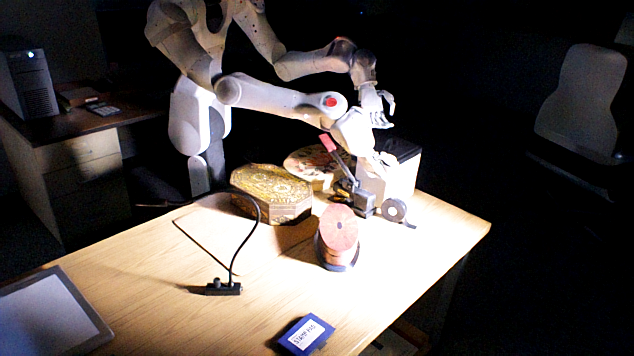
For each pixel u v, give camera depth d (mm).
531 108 4758
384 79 4636
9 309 1004
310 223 1400
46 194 2312
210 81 1241
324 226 1275
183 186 3277
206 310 1066
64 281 1093
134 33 2881
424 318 2280
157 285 1129
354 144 1196
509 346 2152
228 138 2959
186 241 1291
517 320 2304
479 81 5055
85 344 936
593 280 2617
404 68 4452
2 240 2622
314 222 1406
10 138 2474
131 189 3199
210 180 1711
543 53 4495
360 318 1072
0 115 2406
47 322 979
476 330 2229
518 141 4393
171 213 1410
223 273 1182
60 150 2259
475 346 2141
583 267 2718
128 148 3377
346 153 1724
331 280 1183
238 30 3697
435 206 1539
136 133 3263
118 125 2420
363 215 1444
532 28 4400
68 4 2703
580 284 2579
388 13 5140
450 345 2138
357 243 1312
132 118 2469
